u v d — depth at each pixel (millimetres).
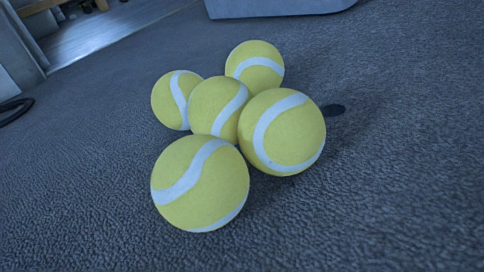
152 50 732
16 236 293
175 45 705
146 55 710
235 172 201
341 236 192
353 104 304
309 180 239
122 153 364
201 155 195
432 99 274
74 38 1331
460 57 315
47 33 1796
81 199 311
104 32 1208
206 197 189
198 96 274
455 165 210
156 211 262
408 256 170
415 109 270
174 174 192
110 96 548
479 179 196
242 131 227
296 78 387
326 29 497
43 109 606
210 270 200
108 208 286
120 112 471
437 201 192
